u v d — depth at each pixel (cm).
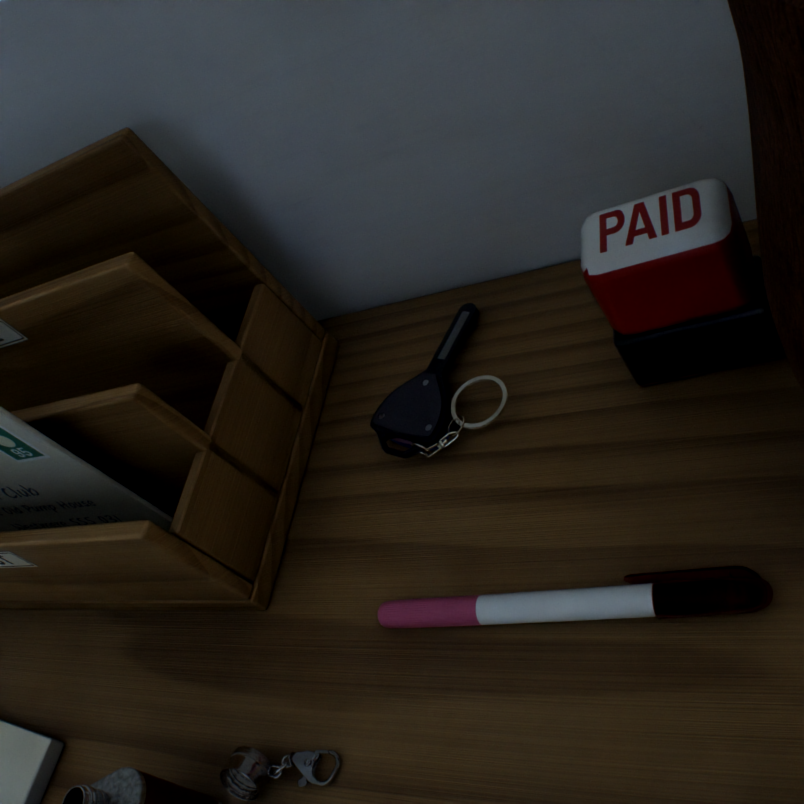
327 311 44.7
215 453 34.0
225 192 38.4
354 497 36.3
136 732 35.5
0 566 37.7
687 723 24.3
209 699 34.4
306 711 31.6
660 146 31.6
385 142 34.1
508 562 30.5
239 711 33.3
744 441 28.1
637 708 25.3
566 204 35.1
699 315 27.4
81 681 39.1
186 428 32.9
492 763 26.7
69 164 33.8
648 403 31.0
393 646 31.1
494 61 29.9
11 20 32.1
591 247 26.9
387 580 32.9
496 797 26.0
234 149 36.0
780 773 22.2
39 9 31.5
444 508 33.4
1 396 43.2
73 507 38.1
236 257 37.0
